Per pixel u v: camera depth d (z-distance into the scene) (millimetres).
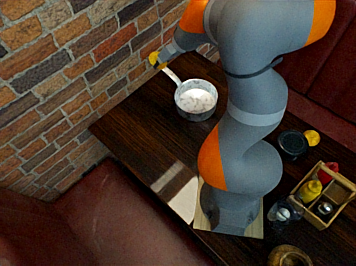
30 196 1393
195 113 1292
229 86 640
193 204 1170
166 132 1341
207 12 721
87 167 1596
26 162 1232
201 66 1528
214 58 1926
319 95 1666
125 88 1409
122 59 1268
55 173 1421
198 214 1138
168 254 1366
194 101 1414
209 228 1111
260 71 567
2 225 925
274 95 617
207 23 725
